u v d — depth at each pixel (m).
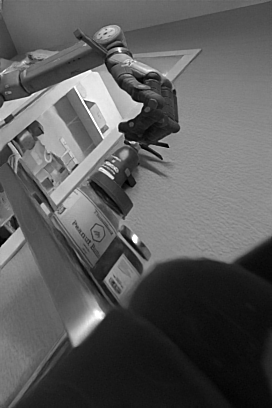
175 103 0.336
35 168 2.060
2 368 0.474
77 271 0.187
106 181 0.309
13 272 0.647
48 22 3.502
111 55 0.462
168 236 0.519
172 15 1.701
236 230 0.463
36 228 0.218
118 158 0.701
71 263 0.189
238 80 0.823
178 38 1.405
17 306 0.563
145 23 1.943
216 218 0.499
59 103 2.421
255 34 1.009
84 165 0.854
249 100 0.722
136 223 0.582
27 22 4.243
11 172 0.327
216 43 1.119
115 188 0.299
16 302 0.572
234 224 0.473
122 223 0.601
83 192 0.307
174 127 0.301
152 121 0.300
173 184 0.618
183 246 0.488
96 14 2.447
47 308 0.524
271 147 0.565
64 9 2.955
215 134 0.682
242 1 1.298
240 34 1.074
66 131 2.465
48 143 2.366
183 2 1.590
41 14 3.596
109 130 2.743
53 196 0.802
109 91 2.696
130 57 0.416
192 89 0.917
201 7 1.502
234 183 0.540
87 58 0.527
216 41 1.135
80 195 0.305
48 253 0.189
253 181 0.522
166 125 0.296
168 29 1.625
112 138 0.901
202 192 0.561
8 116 1.690
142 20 1.957
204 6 1.483
